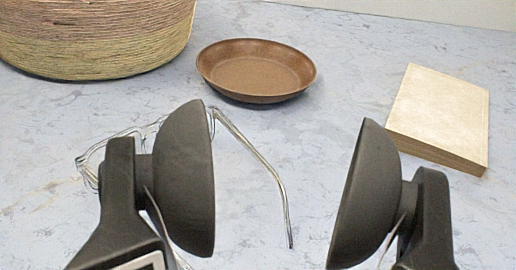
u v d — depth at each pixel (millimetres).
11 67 525
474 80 625
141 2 466
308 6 794
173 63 574
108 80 524
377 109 535
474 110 523
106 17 457
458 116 505
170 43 538
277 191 401
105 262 78
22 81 503
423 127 474
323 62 621
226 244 347
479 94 558
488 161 472
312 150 456
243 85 539
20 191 369
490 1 770
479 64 671
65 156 409
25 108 463
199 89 529
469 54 698
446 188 103
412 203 107
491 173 456
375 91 570
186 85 533
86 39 467
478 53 705
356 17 777
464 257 362
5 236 332
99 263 77
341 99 545
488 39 758
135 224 85
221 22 698
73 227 345
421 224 95
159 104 494
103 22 458
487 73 648
